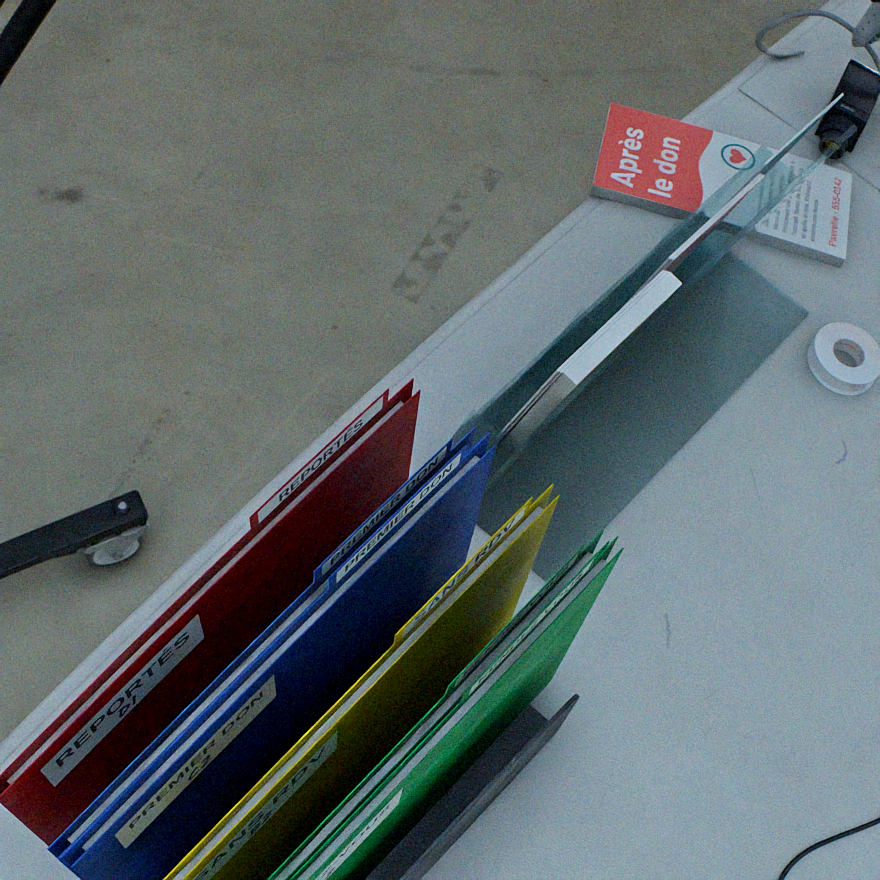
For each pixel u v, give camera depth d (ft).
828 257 3.036
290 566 2.309
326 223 5.857
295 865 1.983
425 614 2.033
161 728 2.410
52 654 5.376
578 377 2.171
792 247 3.048
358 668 2.562
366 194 5.897
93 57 6.127
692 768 2.765
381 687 2.095
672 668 2.815
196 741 2.012
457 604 2.090
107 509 5.100
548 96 6.055
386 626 2.483
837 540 2.886
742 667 2.816
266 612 2.400
